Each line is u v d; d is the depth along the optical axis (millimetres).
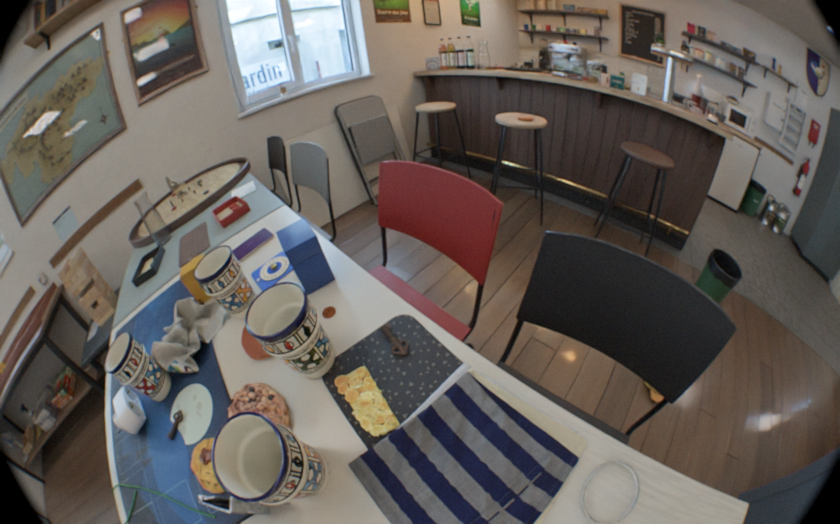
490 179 2279
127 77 613
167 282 504
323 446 241
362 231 1858
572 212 1792
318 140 1774
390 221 788
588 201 1794
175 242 659
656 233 1452
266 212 693
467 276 1430
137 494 111
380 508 185
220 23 949
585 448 204
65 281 481
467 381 272
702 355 248
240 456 162
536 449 207
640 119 1176
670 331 303
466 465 208
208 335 366
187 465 186
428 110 1807
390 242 1727
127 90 654
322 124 1800
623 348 381
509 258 1500
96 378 618
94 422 550
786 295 677
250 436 180
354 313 393
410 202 713
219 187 917
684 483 117
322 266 422
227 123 1279
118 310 423
